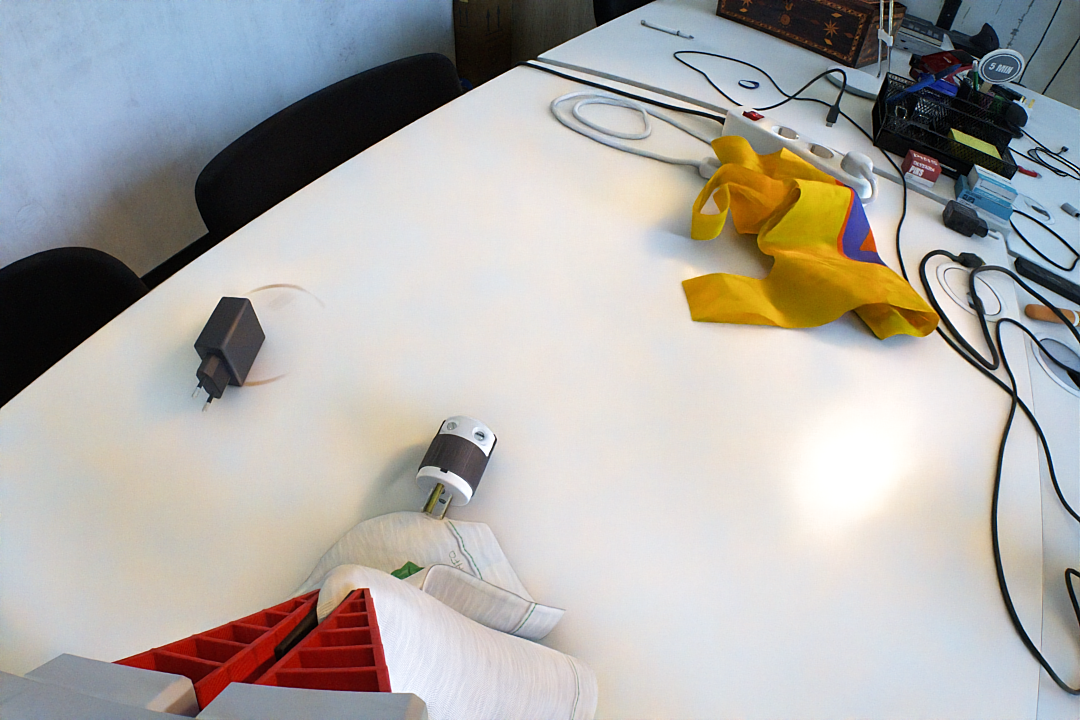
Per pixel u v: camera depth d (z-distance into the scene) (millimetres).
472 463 310
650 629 260
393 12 1892
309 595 117
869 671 215
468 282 466
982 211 477
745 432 337
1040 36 1078
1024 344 346
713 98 699
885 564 254
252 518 331
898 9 774
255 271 505
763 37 938
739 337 396
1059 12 996
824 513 286
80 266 474
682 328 408
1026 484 261
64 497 347
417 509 328
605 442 347
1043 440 279
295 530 323
